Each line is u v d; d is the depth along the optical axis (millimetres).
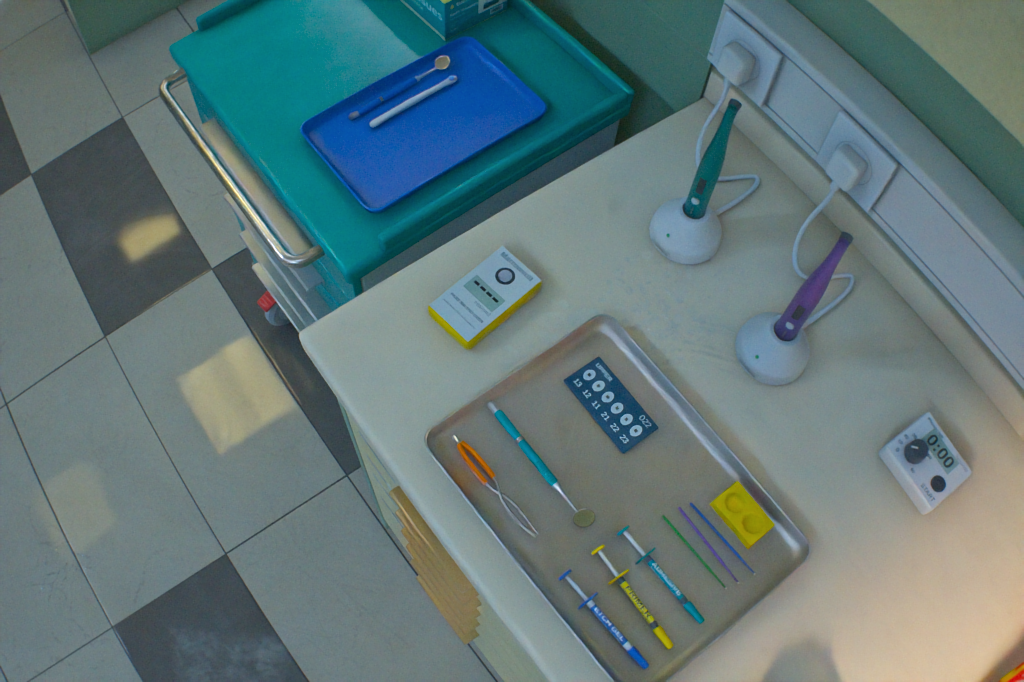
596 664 809
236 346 1922
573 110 1163
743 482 887
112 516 1738
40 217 2054
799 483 894
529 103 1161
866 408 934
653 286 987
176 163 2134
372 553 1740
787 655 816
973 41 375
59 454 1789
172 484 1778
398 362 935
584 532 862
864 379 949
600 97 1176
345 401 917
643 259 1002
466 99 1161
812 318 971
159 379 1879
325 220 1073
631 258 1002
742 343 937
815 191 1031
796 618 832
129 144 2159
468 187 1074
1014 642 819
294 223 1170
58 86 2252
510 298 948
